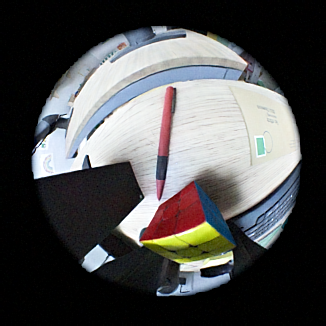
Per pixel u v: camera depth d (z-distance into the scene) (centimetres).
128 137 9.0
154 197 8.9
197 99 6.6
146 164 8.7
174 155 7.9
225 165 6.7
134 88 7.7
